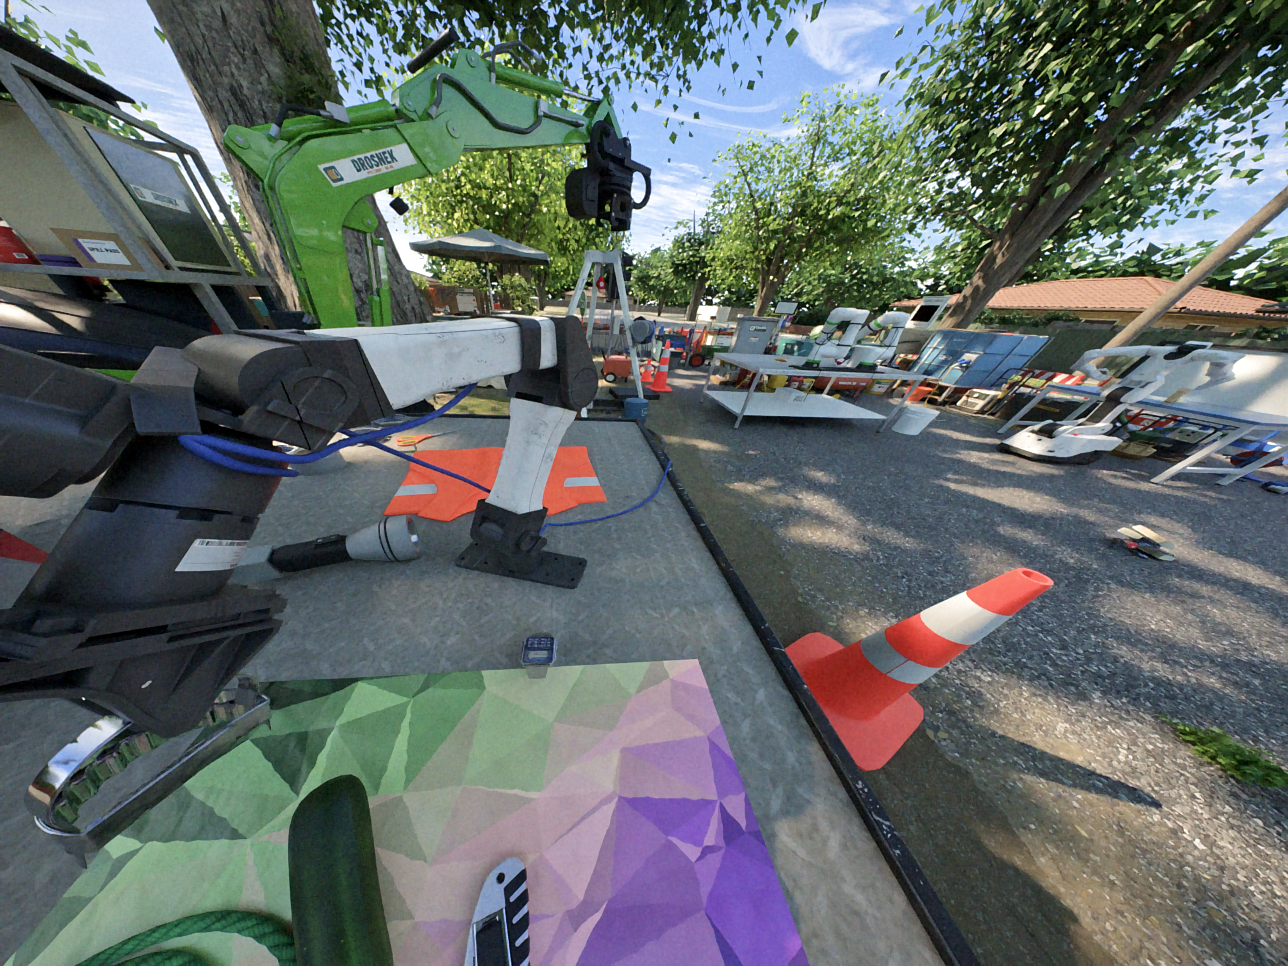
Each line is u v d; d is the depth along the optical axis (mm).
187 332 1569
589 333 4018
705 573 538
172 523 151
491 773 298
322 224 1825
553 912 232
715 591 505
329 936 198
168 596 151
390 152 1842
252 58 3000
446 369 243
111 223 1375
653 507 706
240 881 236
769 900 242
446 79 1815
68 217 1474
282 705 336
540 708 347
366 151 1784
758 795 295
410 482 736
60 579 134
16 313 1251
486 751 312
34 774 281
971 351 4949
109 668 137
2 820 257
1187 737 1108
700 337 8763
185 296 1999
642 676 383
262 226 3757
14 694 113
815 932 231
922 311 6338
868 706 1016
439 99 1819
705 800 289
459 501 667
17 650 110
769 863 258
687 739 329
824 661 1138
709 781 301
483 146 2098
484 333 257
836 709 1081
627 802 285
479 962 205
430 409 2335
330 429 179
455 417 1146
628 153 2678
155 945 212
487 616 444
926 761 1019
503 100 2038
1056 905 778
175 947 212
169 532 150
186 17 2817
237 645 193
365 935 202
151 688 160
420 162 1942
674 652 412
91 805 267
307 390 167
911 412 3841
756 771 310
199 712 183
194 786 279
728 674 391
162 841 251
